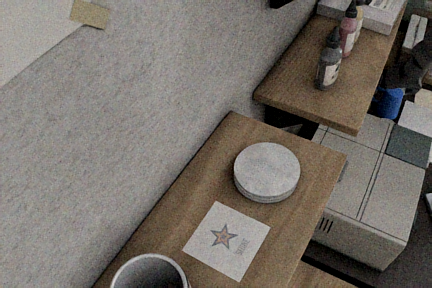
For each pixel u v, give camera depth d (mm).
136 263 361
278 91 691
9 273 299
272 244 457
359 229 829
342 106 653
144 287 410
